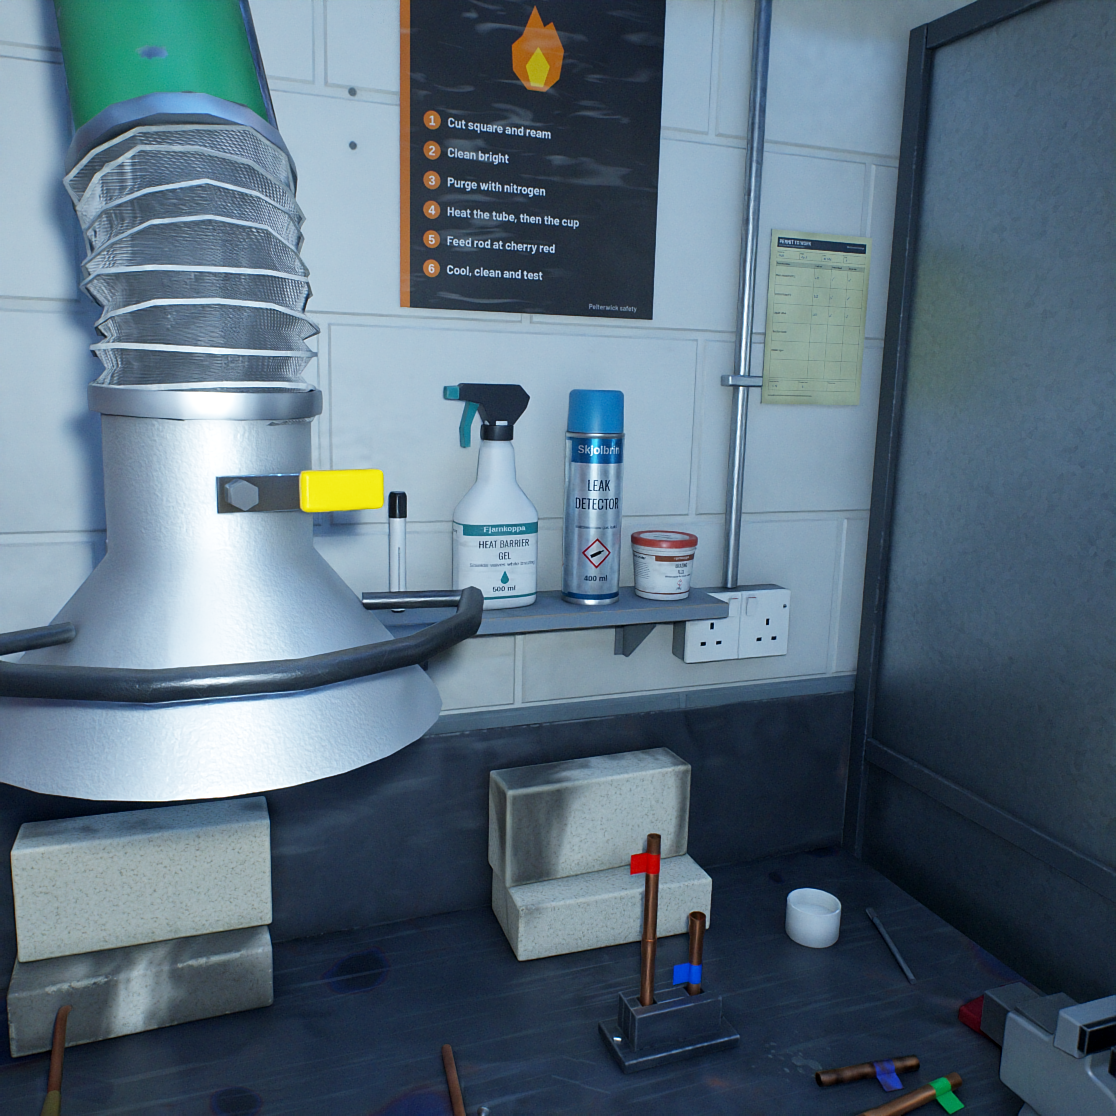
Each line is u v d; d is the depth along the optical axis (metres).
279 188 0.487
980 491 1.140
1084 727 1.019
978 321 1.133
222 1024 0.948
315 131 0.999
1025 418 1.075
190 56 0.477
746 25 1.145
